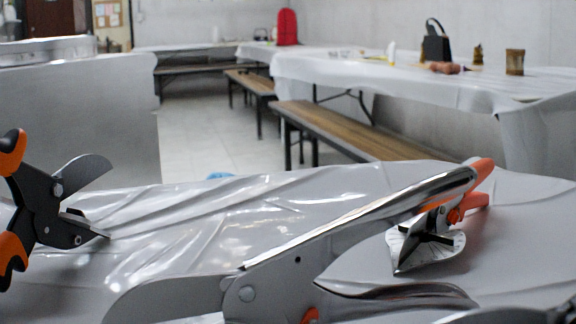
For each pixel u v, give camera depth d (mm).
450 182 280
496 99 1307
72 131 1792
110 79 1923
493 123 3044
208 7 7557
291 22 5180
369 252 419
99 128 1901
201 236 463
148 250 435
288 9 5157
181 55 7613
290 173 578
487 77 1751
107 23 11766
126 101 2006
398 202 275
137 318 260
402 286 307
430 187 279
